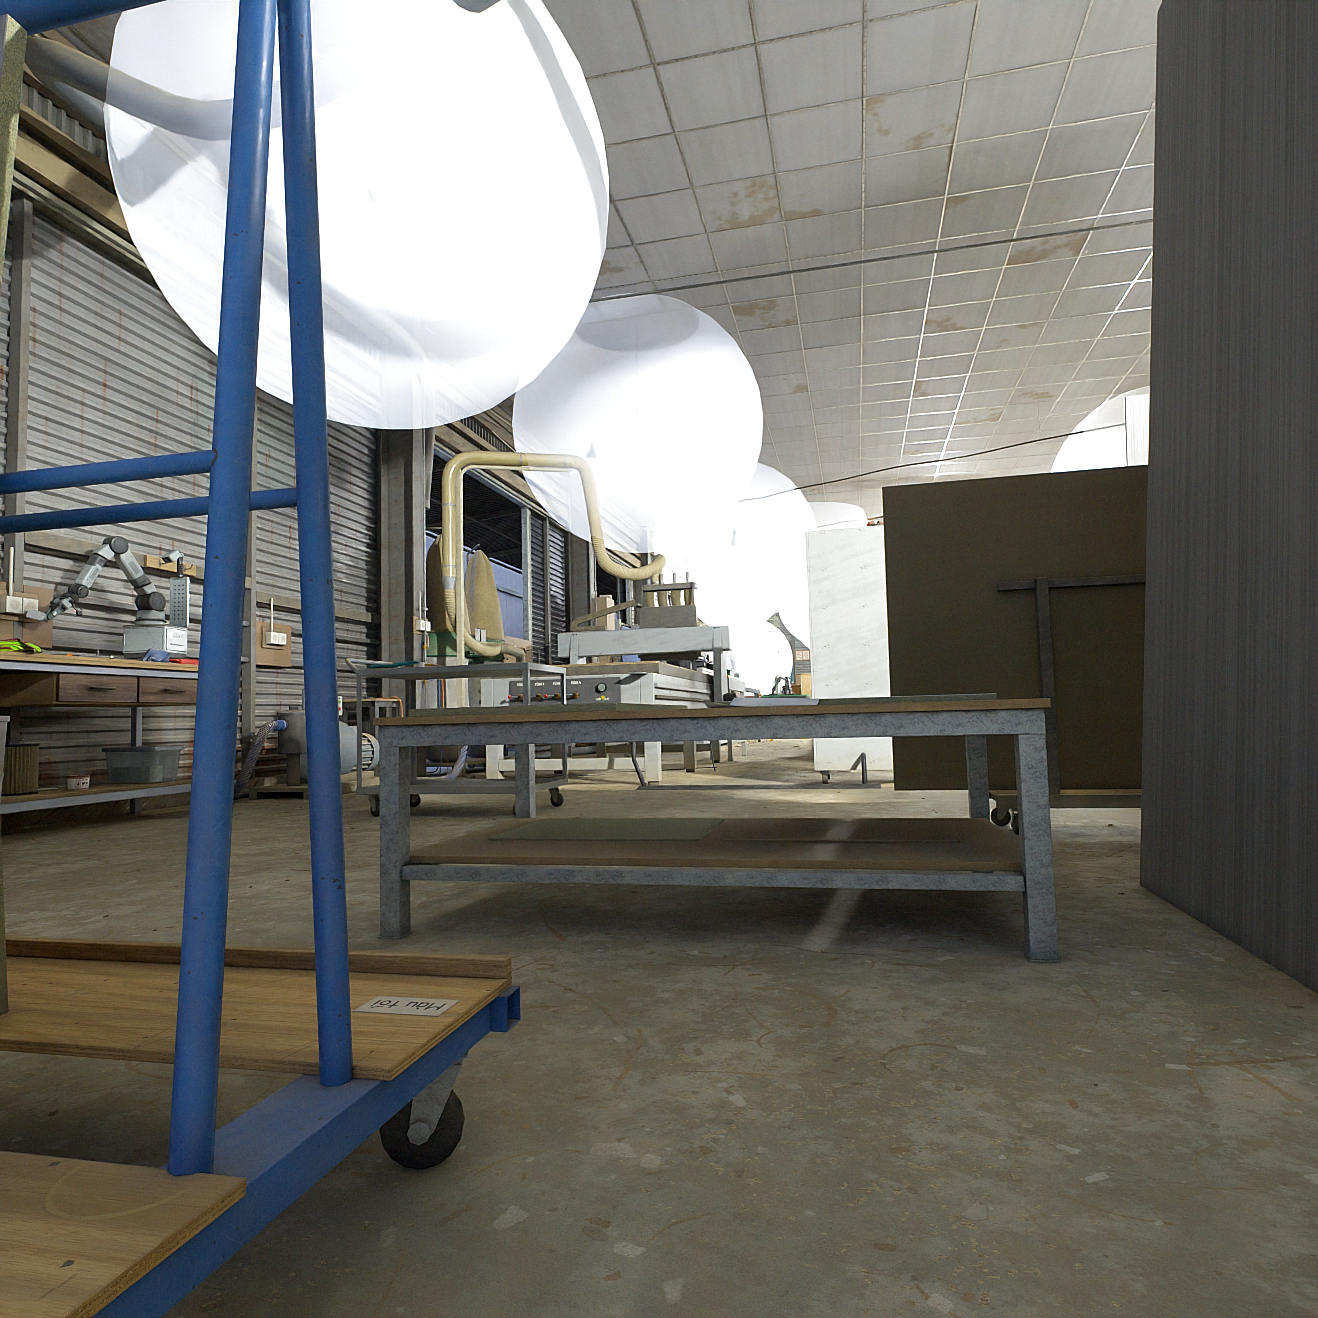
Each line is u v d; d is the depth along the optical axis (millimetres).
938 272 7404
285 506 761
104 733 5015
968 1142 946
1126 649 3197
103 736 5008
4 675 4069
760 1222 807
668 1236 789
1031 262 7279
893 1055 1190
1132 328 8610
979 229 6757
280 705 6549
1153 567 2251
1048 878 1614
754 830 2210
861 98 5276
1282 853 1520
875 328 8452
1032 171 6042
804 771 7073
